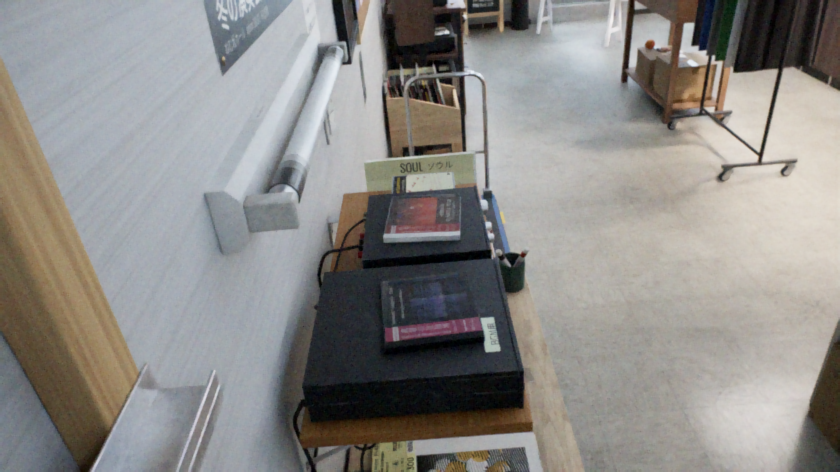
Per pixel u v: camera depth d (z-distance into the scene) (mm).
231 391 608
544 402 1293
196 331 533
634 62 5682
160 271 473
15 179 271
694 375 2322
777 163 3539
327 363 743
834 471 1929
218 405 378
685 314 2623
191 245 538
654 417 2169
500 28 7047
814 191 3411
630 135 4274
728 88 4898
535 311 1551
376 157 2579
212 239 590
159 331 463
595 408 2226
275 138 739
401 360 736
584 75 5481
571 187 3692
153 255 463
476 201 1068
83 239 373
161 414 366
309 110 807
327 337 784
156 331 458
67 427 330
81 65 386
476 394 726
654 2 4330
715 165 3779
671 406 2205
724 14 3389
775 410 2151
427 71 3416
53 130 351
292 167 655
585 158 4019
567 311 2706
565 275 2936
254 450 664
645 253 3036
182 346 502
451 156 1525
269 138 714
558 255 3085
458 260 943
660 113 4571
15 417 302
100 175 398
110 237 404
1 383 294
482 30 7222
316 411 736
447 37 3863
